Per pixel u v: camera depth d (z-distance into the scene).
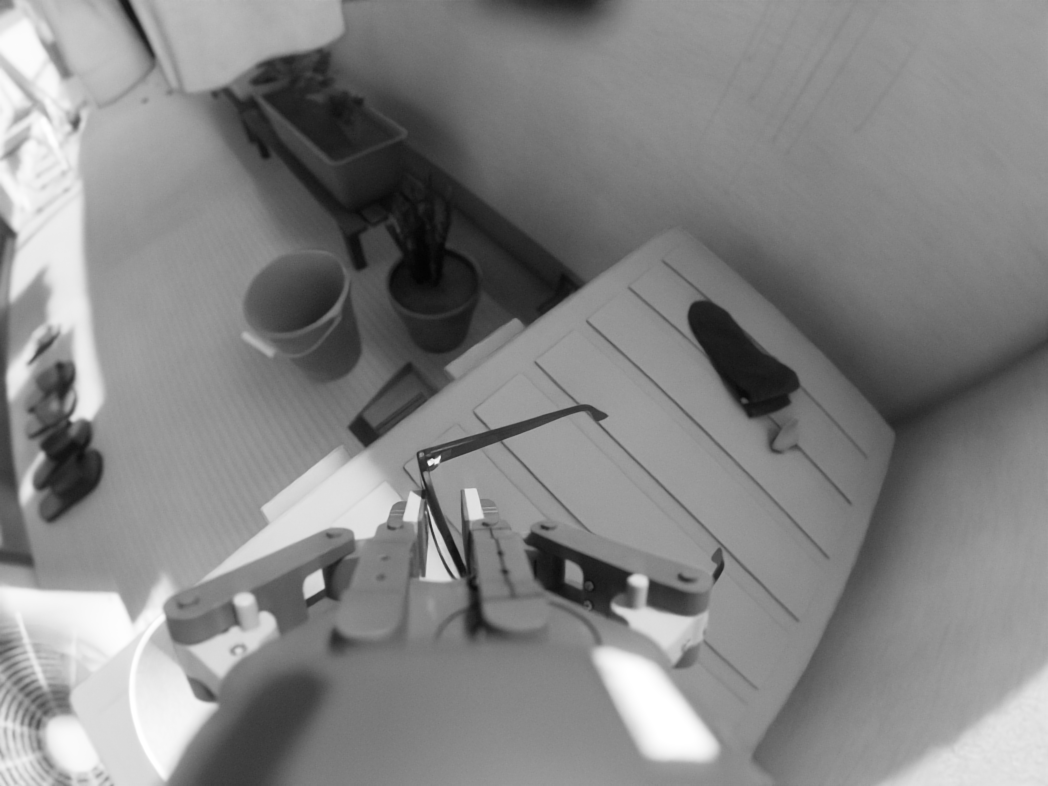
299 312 0.894
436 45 0.821
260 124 1.108
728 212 0.613
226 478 0.765
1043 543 0.173
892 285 0.455
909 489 0.418
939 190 0.329
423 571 0.122
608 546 0.103
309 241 1.126
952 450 0.378
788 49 0.370
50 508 0.577
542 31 0.614
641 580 0.083
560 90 0.690
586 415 0.367
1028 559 0.181
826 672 0.317
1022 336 0.312
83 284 0.915
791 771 0.238
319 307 0.927
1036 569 0.167
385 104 1.164
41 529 0.562
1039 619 0.137
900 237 0.408
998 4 0.145
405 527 0.113
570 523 0.318
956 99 0.249
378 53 0.998
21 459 0.616
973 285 0.349
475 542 0.095
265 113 1.100
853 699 0.256
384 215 0.937
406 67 0.958
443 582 0.086
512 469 0.333
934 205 0.345
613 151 0.706
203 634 0.055
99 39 0.253
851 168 0.411
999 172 0.252
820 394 0.425
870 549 0.412
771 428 0.392
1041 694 0.097
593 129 0.703
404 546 0.090
